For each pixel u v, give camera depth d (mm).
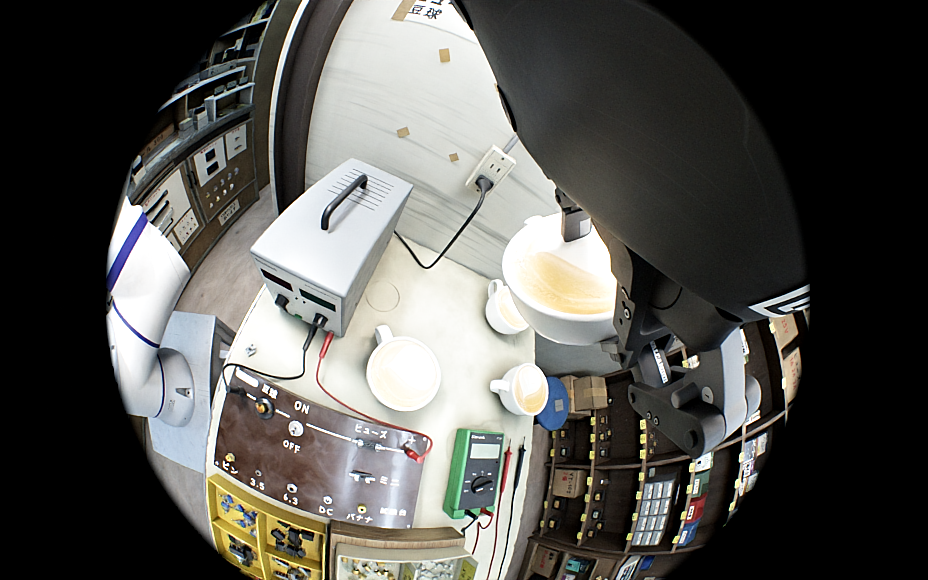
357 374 291
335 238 204
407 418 297
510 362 458
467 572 114
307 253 179
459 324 436
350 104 225
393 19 99
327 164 324
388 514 170
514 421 389
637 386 57
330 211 189
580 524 734
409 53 157
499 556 195
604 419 1023
